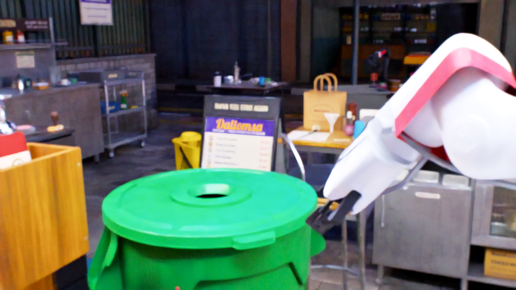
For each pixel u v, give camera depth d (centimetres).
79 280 216.4
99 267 161.2
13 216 107.4
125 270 147.3
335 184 59.6
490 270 252.9
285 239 143.6
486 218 242.4
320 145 286.1
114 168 522.6
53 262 119.1
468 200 244.2
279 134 345.5
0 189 103.9
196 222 141.1
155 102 731.8
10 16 506.4
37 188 112.9
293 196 162.3
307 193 165.2
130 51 687.9
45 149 126.9
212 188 172.0
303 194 162.5
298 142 291.1
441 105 47.8
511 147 41.8
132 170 514.0
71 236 123.9
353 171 57.4
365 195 58.4
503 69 47.4
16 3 511.8
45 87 470.2
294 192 166.4
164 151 595.0
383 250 267.0
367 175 56.7
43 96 457.7
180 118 824.9
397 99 53.8
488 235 243.7
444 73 47.0
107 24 631.1
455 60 46.4
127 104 618.9
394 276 286.3
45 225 115.9
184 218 144.3
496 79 46.7
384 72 564.4
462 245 250.0
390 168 55.5
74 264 212.5
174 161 547.9
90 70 573.2
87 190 450.1
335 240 335.9
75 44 591.7
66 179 120.9
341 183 58.9
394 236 262.9
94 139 524.5
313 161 541.7
